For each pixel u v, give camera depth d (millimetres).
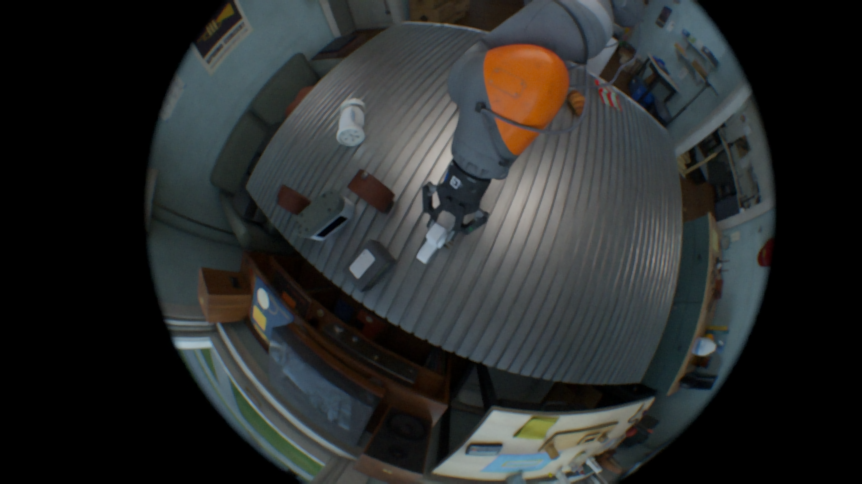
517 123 207
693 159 1280
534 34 190
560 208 490
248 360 289
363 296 423
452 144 276
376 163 521
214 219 677
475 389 925
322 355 413
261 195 494
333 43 1046
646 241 462
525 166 523
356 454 208
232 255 823
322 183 505
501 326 419
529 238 468
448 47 698
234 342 291
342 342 553
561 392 705
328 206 395
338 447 193
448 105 597
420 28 778
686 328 399
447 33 760
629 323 394
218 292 286
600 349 373
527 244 464
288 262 911
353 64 681
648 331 370
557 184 522
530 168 521
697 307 389
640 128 605
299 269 1031
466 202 341
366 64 673
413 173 514
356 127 474
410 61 675
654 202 502
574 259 452
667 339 505
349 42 1046
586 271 442
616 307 408
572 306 417
